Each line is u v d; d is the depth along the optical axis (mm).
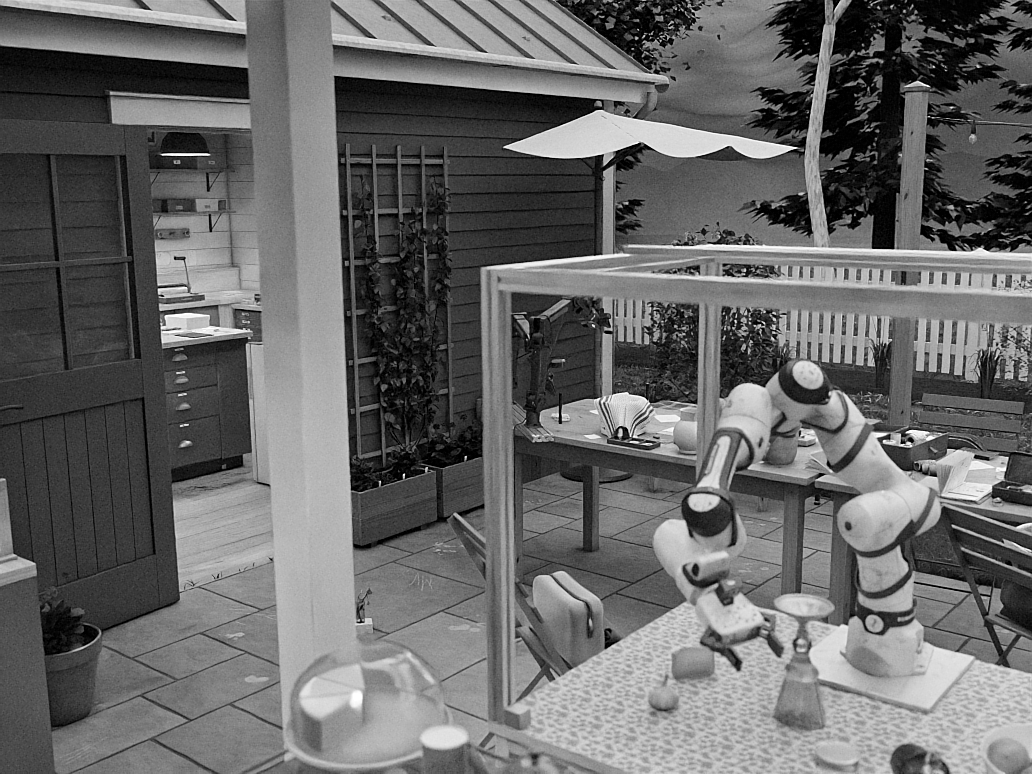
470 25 6222
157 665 4205
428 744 1580
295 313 2184
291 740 1745
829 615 4027
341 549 2339
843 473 2377
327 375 2255
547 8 7345
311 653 2318
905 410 6007
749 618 2077
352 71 5147
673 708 2238
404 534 5747
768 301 1688
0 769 2943
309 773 1848
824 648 2486
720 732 2138
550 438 4548
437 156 5958
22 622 2945
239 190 9434
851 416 2391
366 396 5745
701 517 2131
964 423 4879
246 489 6627
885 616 2330
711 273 2659
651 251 2353
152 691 3989
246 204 9403
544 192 6704
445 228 6015
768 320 7007
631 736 2126
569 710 2233
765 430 2335
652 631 2622
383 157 5654
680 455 4298
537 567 5235
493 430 2084
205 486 6703
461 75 5715
